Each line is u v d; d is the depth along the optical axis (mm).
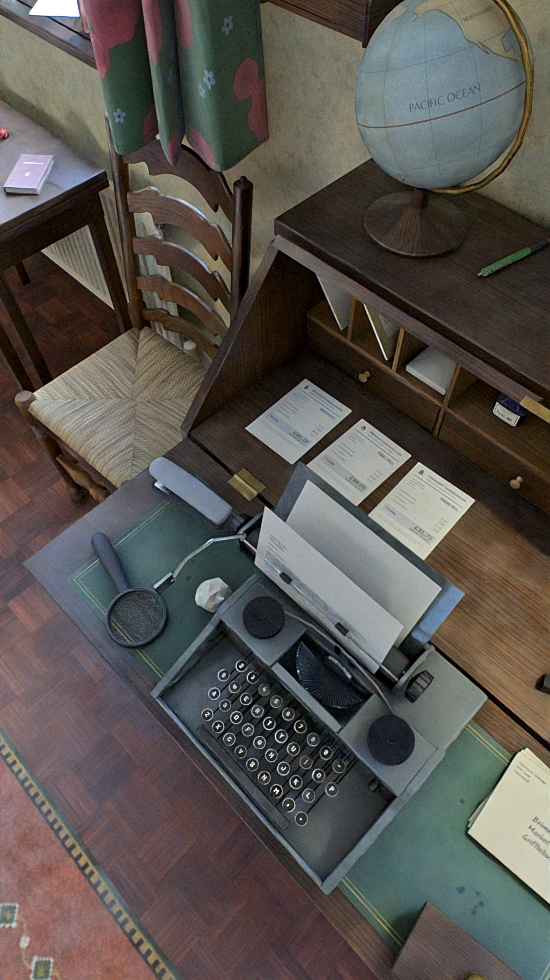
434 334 764
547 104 785
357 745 673
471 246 845
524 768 740
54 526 1792
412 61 636
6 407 2026
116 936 1280
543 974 646
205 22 877
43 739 1488
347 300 1022
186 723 763
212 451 997
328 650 759
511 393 723
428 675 694
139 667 820
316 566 697
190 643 835
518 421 905
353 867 698
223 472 976
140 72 1038
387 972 650
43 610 1659
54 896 1318
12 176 1404
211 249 1244
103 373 1495
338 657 754
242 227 1116
